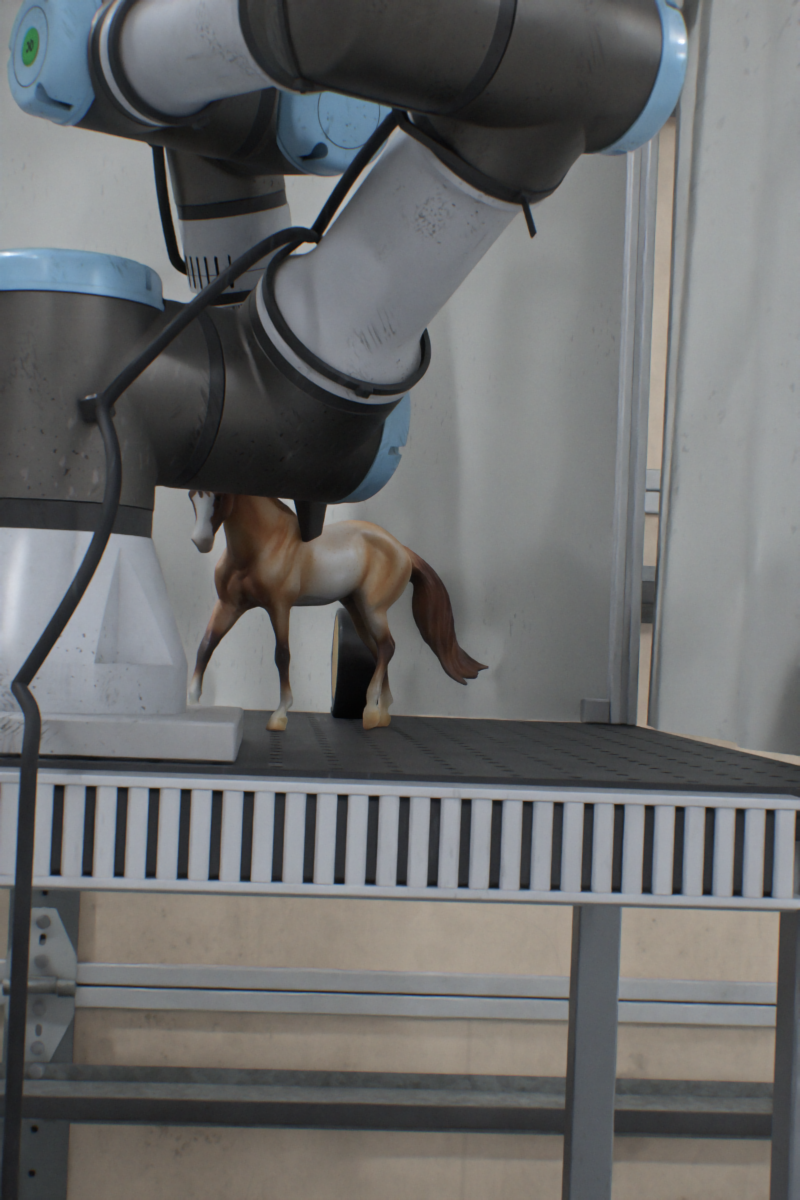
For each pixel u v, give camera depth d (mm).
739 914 1949
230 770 763
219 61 780
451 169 783
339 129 915
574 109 756
